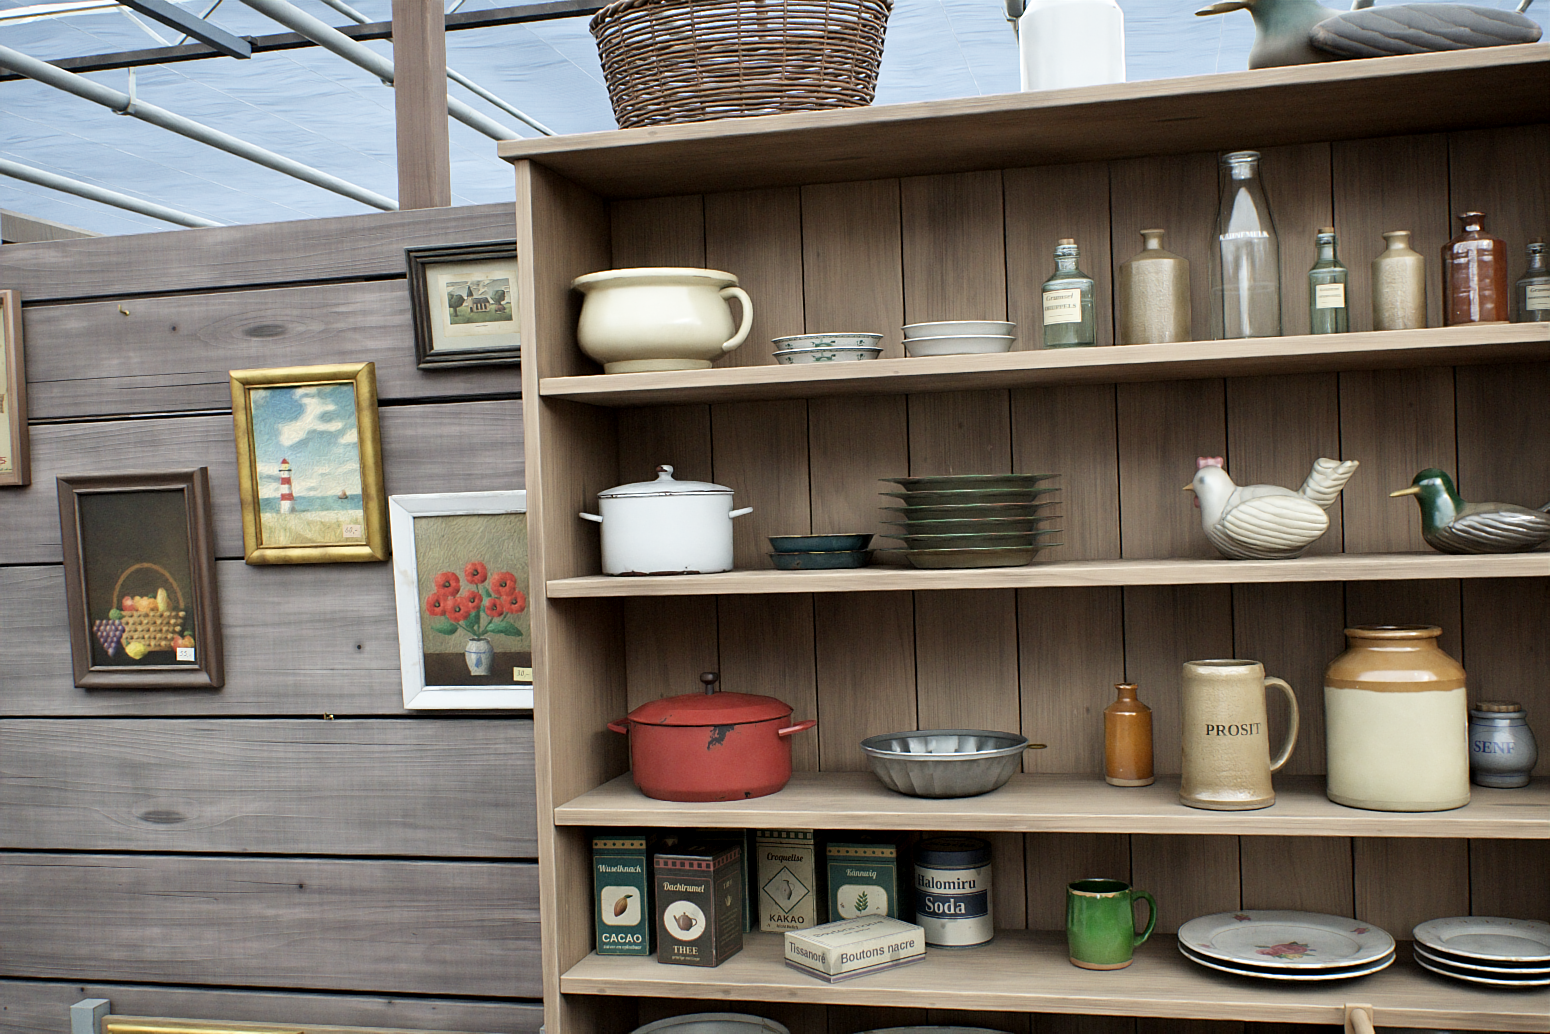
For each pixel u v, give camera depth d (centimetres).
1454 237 188.0
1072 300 198.6
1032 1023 201.2
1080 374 182.3
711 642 210.3
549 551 188.1
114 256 233.5
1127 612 197.6
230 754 230.0
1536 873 187.1
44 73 402.2
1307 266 192.0
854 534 191.9
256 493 225.7
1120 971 181.5
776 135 178.8
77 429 235.3
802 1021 208.2
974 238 201.3
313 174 530.0
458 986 222.2
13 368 234.4
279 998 229.0
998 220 200.6
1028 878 201.0
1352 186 190.6
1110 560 192.3
